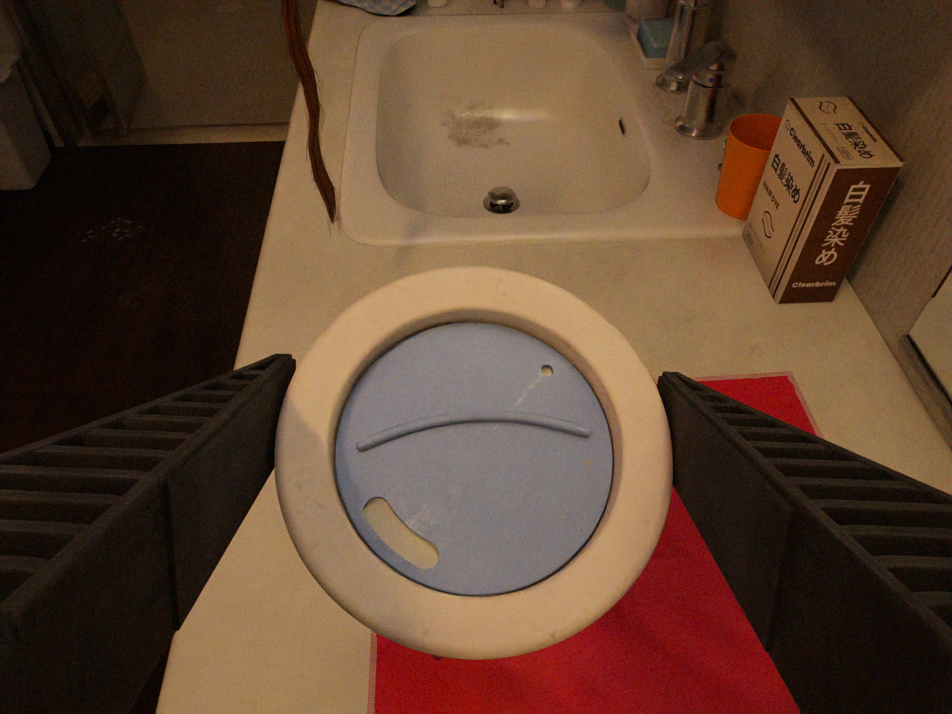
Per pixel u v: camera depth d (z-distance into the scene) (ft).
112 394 5.189
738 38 3.004
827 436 1.852
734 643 1.487
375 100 2.977
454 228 2.385
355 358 0.537
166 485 0.334
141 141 7.478
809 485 0.367
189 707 1.400
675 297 2.206
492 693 1.419
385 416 0.544
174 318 5.722
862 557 0.289
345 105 2.992
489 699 1.411
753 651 1.477
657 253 2.350
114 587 0.291
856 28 2.163
